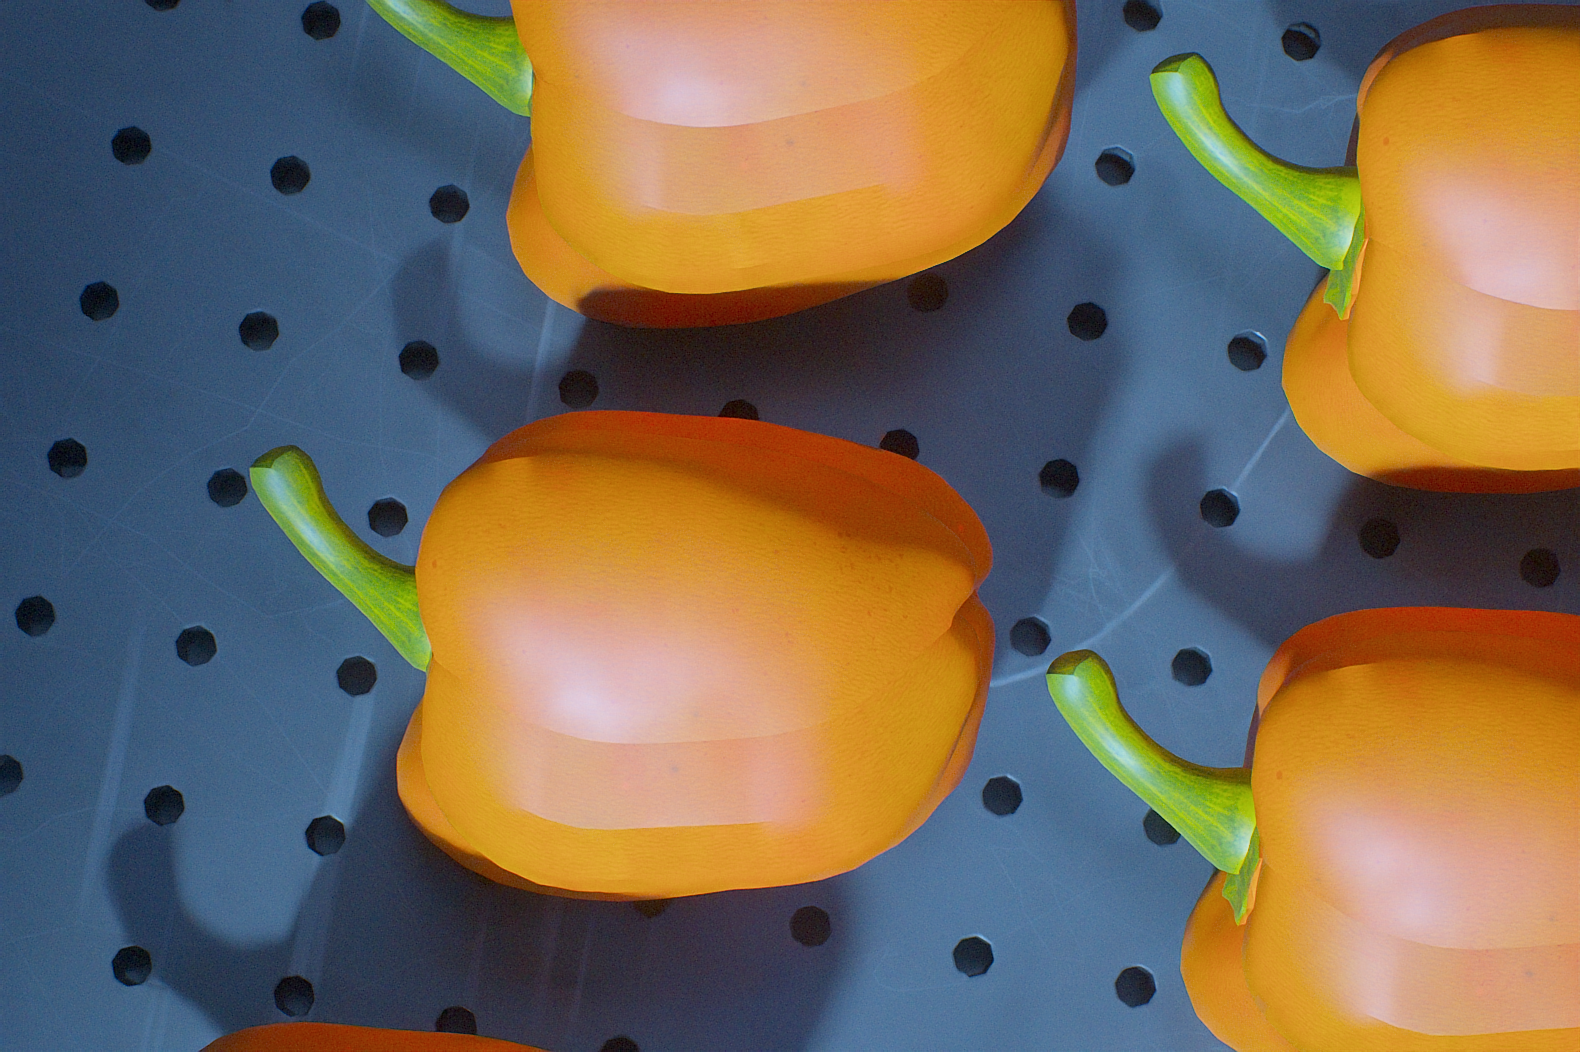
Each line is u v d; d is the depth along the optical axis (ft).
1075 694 1.940
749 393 2.088
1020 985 2.059
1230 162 1.981
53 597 2.077
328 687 2.073
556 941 2.061
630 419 1.933
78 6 2.107
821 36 1.862
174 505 2.082
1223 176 1.986
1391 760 1.831
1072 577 2.080
